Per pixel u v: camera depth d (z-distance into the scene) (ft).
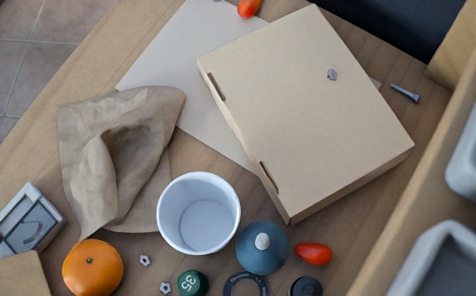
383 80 2.016
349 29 2.109
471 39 1.636
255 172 1.897
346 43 2.085
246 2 2.076
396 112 1.964
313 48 1.895
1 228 1.819
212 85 1.868
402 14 2.006
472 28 1.586
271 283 1.755
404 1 1.927
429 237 0.476
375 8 2.084
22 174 1.944
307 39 1.910
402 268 0.511
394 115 1.784
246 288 1.753
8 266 1.707
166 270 1.788
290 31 1.926
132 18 2.181
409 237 0.537
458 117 0.584
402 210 0.554
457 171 0.514
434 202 0.549
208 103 2.007
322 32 1.919
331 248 1.789
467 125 0.561
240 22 2.136
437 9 1.842
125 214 1.823
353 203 1.843
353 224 1.815
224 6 2.170
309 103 1.815
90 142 1.861
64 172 1.924
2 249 1.763
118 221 1.811
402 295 0.448
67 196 1.877
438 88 1.994
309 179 1.715
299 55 1.887
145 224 1.788
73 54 2.131
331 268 1.763
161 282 1.773
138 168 1.849
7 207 1.828
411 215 0.545
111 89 2.058
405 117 1.954
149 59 2.092
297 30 1.927
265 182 1.799
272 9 2.161
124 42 2.137
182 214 1.831
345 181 1.706
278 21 1.945
